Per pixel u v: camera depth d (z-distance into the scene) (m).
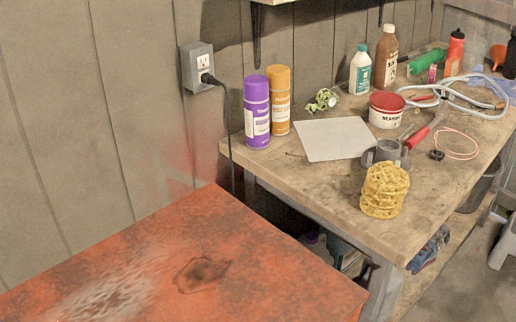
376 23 1.496
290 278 0.798
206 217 0.956
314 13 1.237
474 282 1.739
